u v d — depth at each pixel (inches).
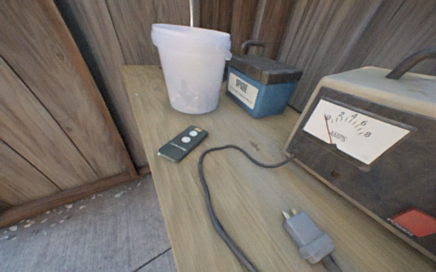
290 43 22.64
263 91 15.02
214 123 15.63
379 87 7.40
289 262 7.11
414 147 6.75
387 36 15.15
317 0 18.89
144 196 42.91
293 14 21.43
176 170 10.40
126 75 23.65
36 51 25.26
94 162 40.33
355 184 8.84
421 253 8.26
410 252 8.21
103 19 26.48
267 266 6.90
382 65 15.76
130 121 38.55
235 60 17.90
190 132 13.38
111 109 34.79
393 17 14.69
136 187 44.82
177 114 16.27
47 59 26.18
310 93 21.94
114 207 40.03
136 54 31.20
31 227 35.91
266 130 15.60
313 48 20.28
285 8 20.77
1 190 34.41
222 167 11.04
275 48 23.83
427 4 13.36
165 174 10.06
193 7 31.64
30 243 33.83
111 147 40.16
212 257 6.91
